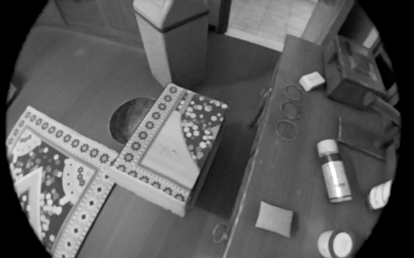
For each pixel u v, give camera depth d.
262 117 0.666
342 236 0.310
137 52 1.746
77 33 1.928
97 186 1.099
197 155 0.733
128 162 0.697
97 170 1.153
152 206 1.066
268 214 0.357
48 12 1.766
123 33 1.658
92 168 1.158
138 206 1.062
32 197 1.027
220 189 1.129
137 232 0.990
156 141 0.758
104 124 1.334
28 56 1.755
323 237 0.340
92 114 1.375
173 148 0.745
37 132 1.272
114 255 0.919
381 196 0.329
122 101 1.444
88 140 1.255
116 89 1.505
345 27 1.126
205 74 1.617
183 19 0.970
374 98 0.345
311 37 1.113
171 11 0.882
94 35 1.868
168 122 0.805
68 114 1.369
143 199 1.084
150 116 0.797
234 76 1.616
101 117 1.364
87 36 1.891
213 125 0.804
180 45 1.101
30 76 1.586
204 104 0.852
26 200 1.009
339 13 0.688
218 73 1.628
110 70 1.617
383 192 0.326
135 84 1.537
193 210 1.064
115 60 1.685
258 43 1.873
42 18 1.909
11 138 1.227
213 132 0.788
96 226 0.989
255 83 1.582
